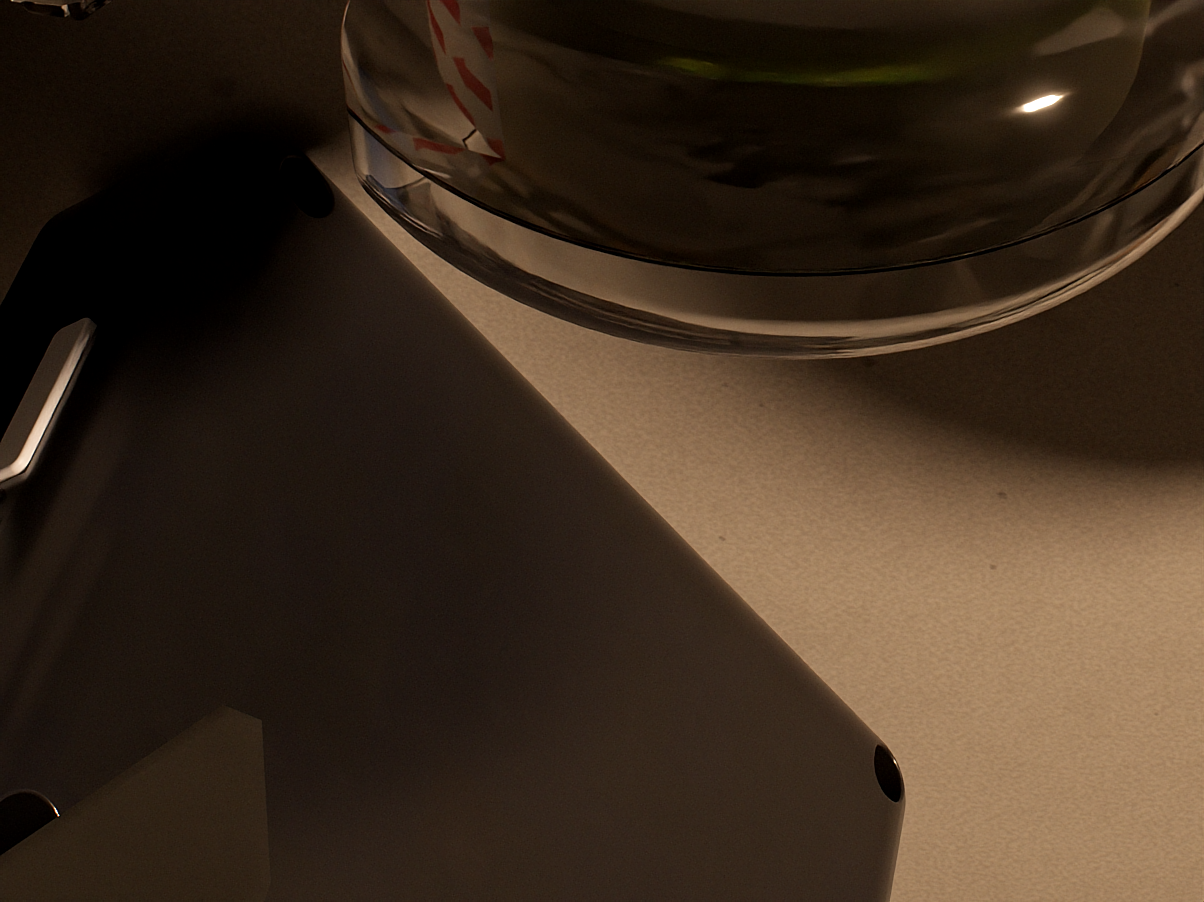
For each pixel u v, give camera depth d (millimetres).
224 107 298
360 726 269
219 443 267
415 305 298
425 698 278
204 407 267
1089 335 300
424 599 283
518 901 278
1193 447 309
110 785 91
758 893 310
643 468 324
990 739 346
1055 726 343
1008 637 334
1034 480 316
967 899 368
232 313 275
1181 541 319
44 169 307
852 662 341
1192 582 323
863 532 326
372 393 287
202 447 265
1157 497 315
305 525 273
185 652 255
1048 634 332
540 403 310
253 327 277
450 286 310
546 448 307
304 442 277
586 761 294
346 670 270
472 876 274
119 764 244
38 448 262
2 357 282
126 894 83
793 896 315
